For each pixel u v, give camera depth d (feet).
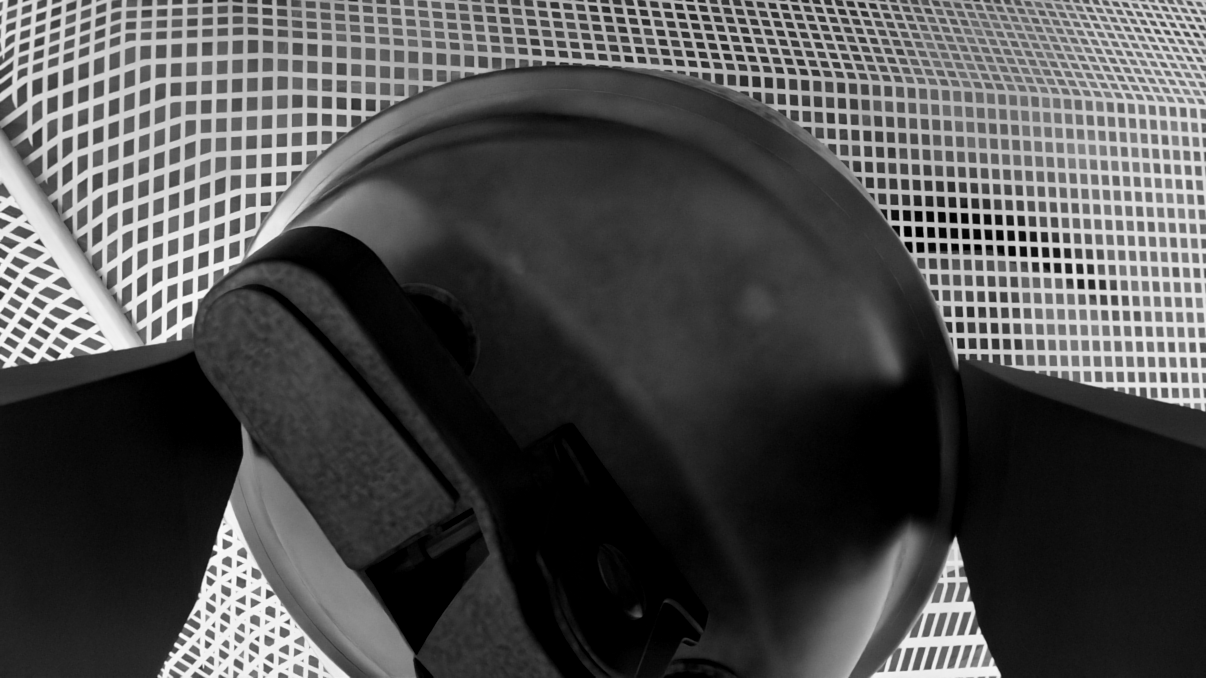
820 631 0.325
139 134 0.547
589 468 0.306
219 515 0.338
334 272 0.260
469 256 0.306
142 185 0.882
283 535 0.361
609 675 0.265
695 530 0.315
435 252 0.307
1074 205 1.049
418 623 0.275
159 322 0.963
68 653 0.263
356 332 0.258
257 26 0.555
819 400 0.317
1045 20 0.924
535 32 0.858
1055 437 0.282
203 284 0.947
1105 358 1.086
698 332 0.311
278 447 0.262
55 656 0.259
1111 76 0.968
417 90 0.871
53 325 0.947
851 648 0.330
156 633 0.300
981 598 0.321
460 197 0.306
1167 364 0.646
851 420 0.320
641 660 0.277
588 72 0.324
